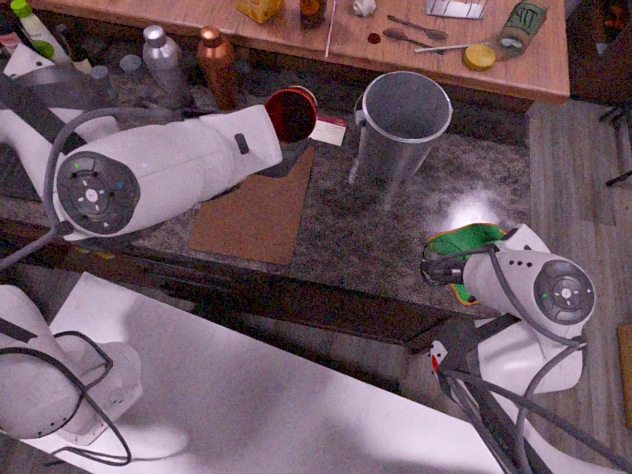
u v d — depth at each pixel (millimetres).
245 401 920
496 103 1114
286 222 958
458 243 941
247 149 420
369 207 989
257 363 953
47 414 566
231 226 948
